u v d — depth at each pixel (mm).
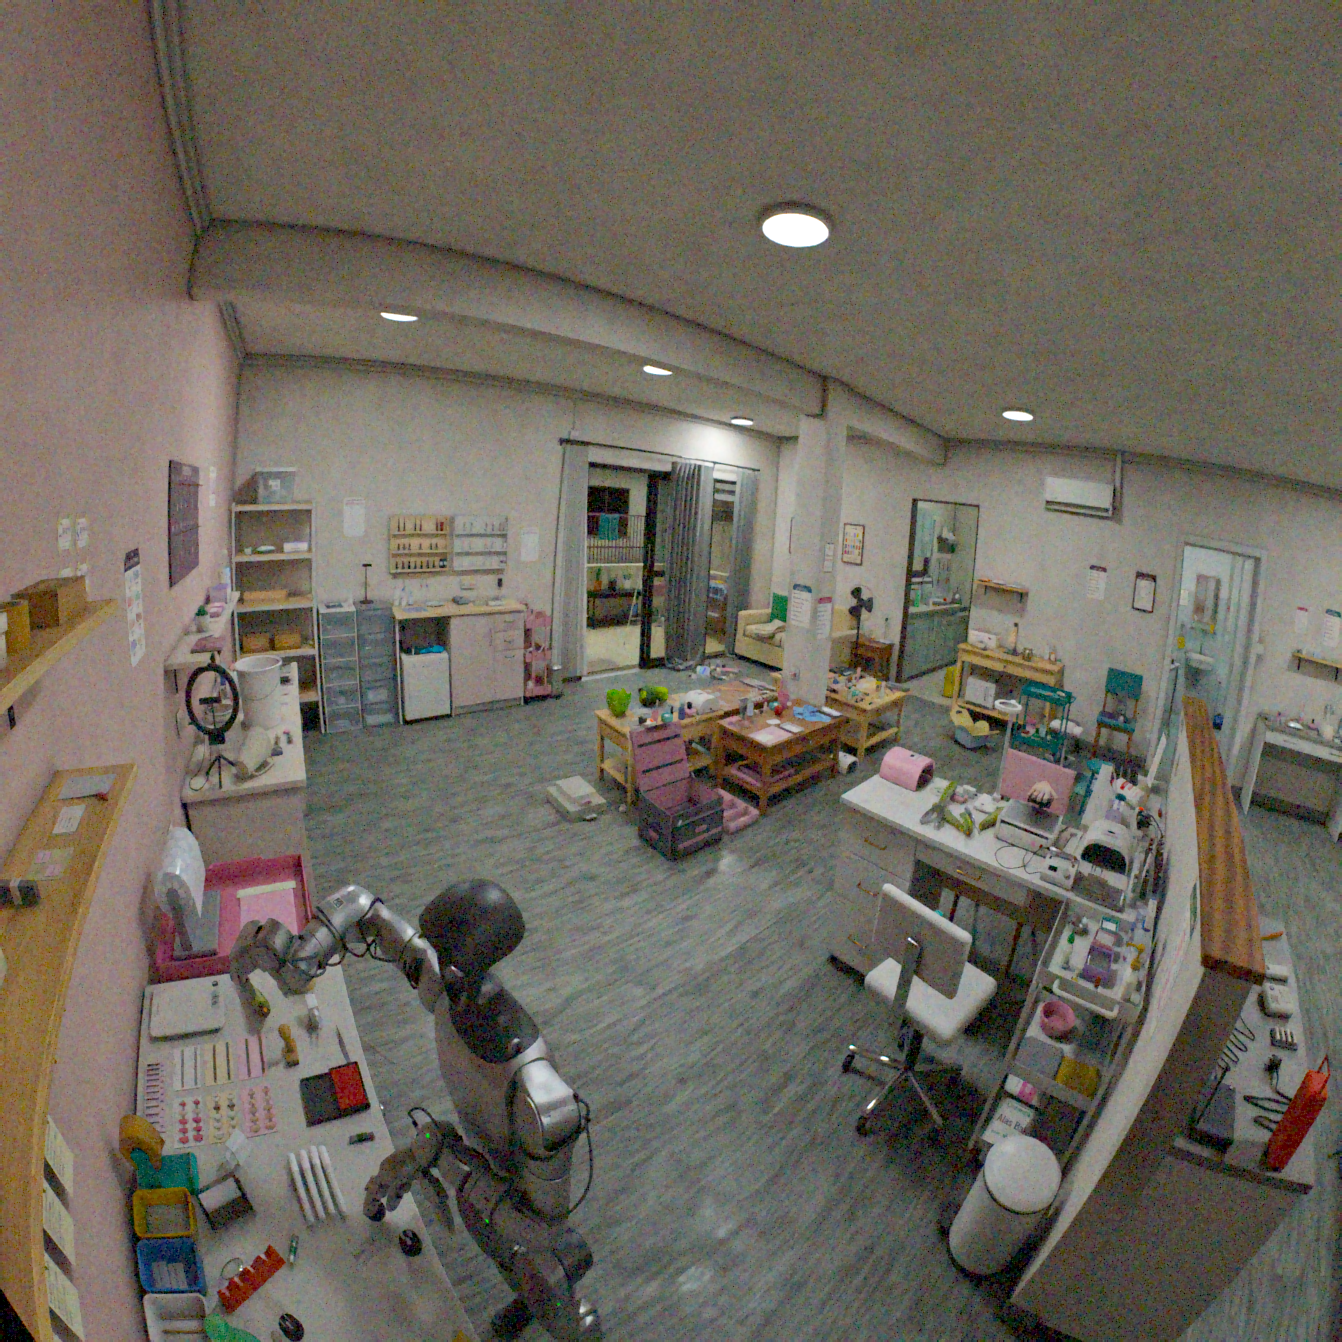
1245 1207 417
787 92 1221
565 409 5702
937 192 1563
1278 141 600
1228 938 640
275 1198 483
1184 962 802
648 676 6740
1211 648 5992
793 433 7676
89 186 406
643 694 4181
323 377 3890
